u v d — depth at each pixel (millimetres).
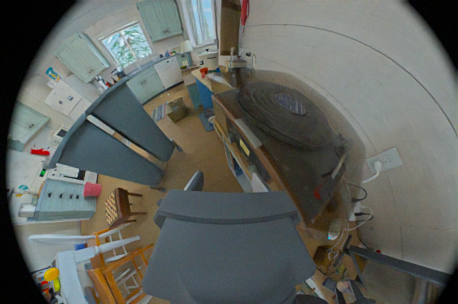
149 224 616
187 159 900
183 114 1050
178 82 1502
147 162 495
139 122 314
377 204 121
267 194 66
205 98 953
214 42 343
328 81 155
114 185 661
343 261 141
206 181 842
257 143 143
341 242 180
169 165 866
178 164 876
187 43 494
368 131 119
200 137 993
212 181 846
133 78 623
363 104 97
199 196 57
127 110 204
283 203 58
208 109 1103
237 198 60
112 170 208
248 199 60
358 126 147
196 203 51
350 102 133
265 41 188
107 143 156
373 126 97
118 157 237
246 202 58
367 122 111
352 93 110
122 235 447
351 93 113
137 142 364
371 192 149
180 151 912
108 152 171
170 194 52
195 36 528
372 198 144
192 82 745
